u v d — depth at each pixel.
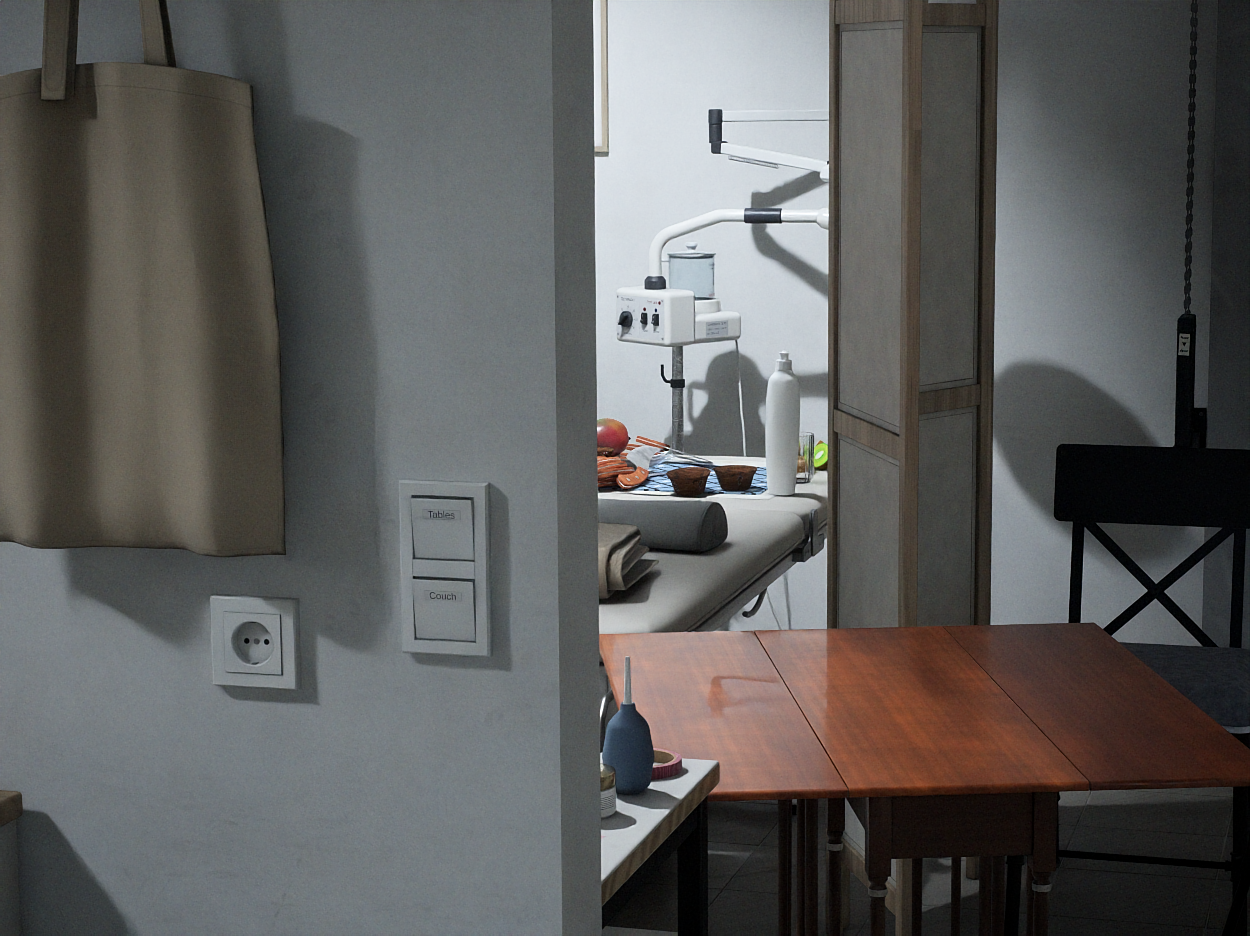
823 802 5.671
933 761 3.250
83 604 2.408
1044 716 3.470
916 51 4.155
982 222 4.933
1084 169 6.403
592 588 2.377
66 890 2.456
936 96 4.809
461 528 2.282
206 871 2.413
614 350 6.797
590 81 2.318
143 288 2.280
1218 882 5.095
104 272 2.306
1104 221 6.407
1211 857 5.257
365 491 2.315
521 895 2.330
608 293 6.780
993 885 3.587
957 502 4.976
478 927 2.346
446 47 2.235
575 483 2.316
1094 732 3.385
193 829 2.410
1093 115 6.378
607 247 6.763
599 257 6.772
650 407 6.793
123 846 2.433
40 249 2.297
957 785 3.143
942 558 4.959
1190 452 5.078
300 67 2.274
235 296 2.260
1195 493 5.070
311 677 2.355
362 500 2.317
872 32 4.363
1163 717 3.460
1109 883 5.094
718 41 6.605
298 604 2.346
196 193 2.247
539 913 2.327
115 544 2.341
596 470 2.376
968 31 4.858
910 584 4.282
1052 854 3.199
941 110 4.823
